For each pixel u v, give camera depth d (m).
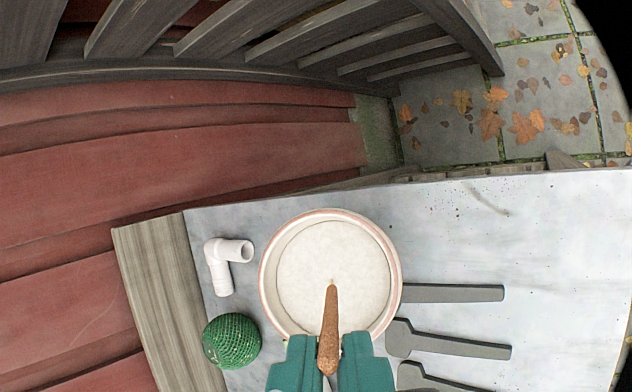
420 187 0.265
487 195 0.222
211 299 0.549
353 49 0.589
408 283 0.289
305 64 0.673
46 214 0.425
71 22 0.428
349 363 0.102
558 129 0.669
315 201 0.351
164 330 0.517
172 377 0.521
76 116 0.465
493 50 0.617
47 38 0.299
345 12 0.422
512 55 0.711
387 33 0.523
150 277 0.506
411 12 0.414
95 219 0.476
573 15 0.498
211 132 0.617
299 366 0.103
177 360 0.529
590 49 0.500
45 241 0.438
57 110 0.429
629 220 0.130
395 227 0.291
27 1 0.213
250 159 0.677
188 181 0.585
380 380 0.089
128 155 0.512
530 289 0.206
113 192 0.496
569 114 0.628
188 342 0.545
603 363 0.151
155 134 0.543
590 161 0.609
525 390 0.212
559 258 0.183
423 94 0.976
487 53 0.555
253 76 0.631
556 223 0.182
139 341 0.534
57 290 0.432
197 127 0.597
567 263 0.178
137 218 0.541
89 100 0.463
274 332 0.450
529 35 0.643
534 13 0.599
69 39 0.378
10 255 0.400
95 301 0.471
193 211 0.526
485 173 0.687
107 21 0.319
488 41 0.573
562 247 0.180
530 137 0.748
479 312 0.243
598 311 0.157
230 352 0.422
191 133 0.589
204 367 0.563
